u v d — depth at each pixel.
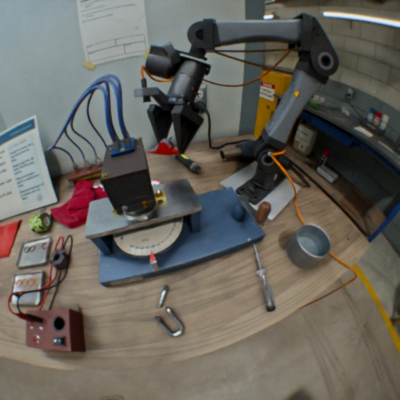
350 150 1.454
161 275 0.328
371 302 0.734
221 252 0.335
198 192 0.503
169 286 0.310
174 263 0.317
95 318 0.258
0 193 0.422
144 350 0.220
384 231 1.128
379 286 0.796
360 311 0.726
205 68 0.312
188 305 0.281
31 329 0.180
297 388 0.489
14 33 0.212
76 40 0.343
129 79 0.495
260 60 0.552
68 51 0.357
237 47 0.501
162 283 0.315
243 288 0.296
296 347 0.708
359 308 0.747
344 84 1.218
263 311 0.258
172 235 0.330
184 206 0.306
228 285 0.304
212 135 0.746
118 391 0.568
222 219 0.389
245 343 0.798
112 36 0.377
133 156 0.243
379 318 0.602
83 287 0.304
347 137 1.024
